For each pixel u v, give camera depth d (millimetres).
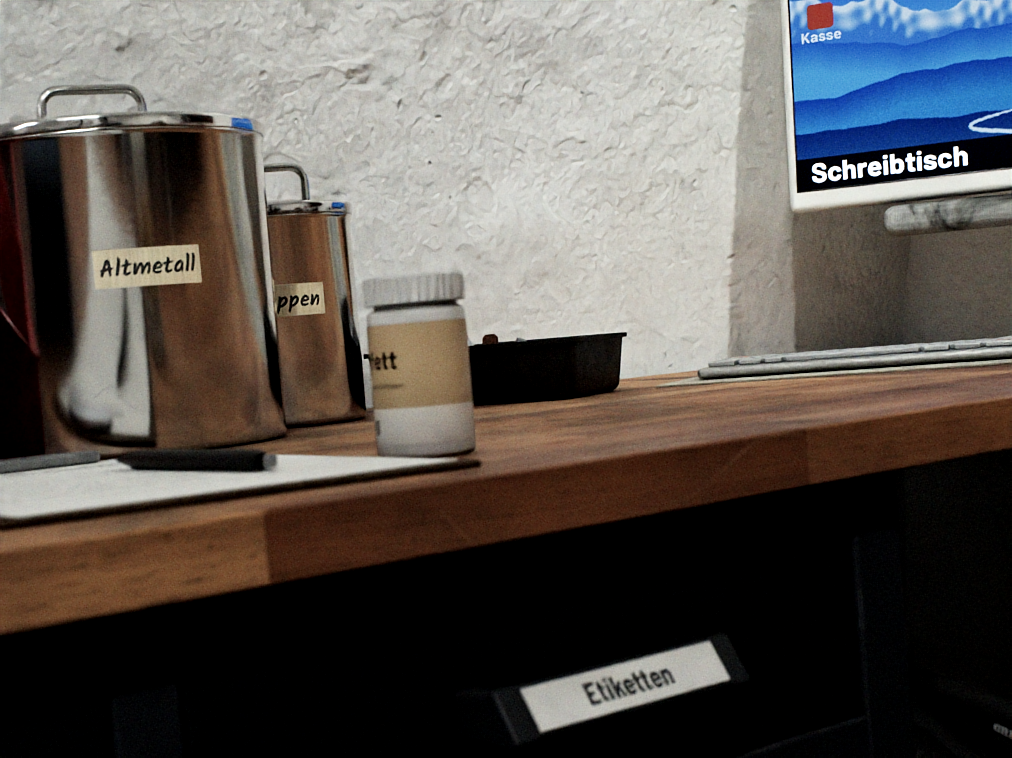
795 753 891
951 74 1679
